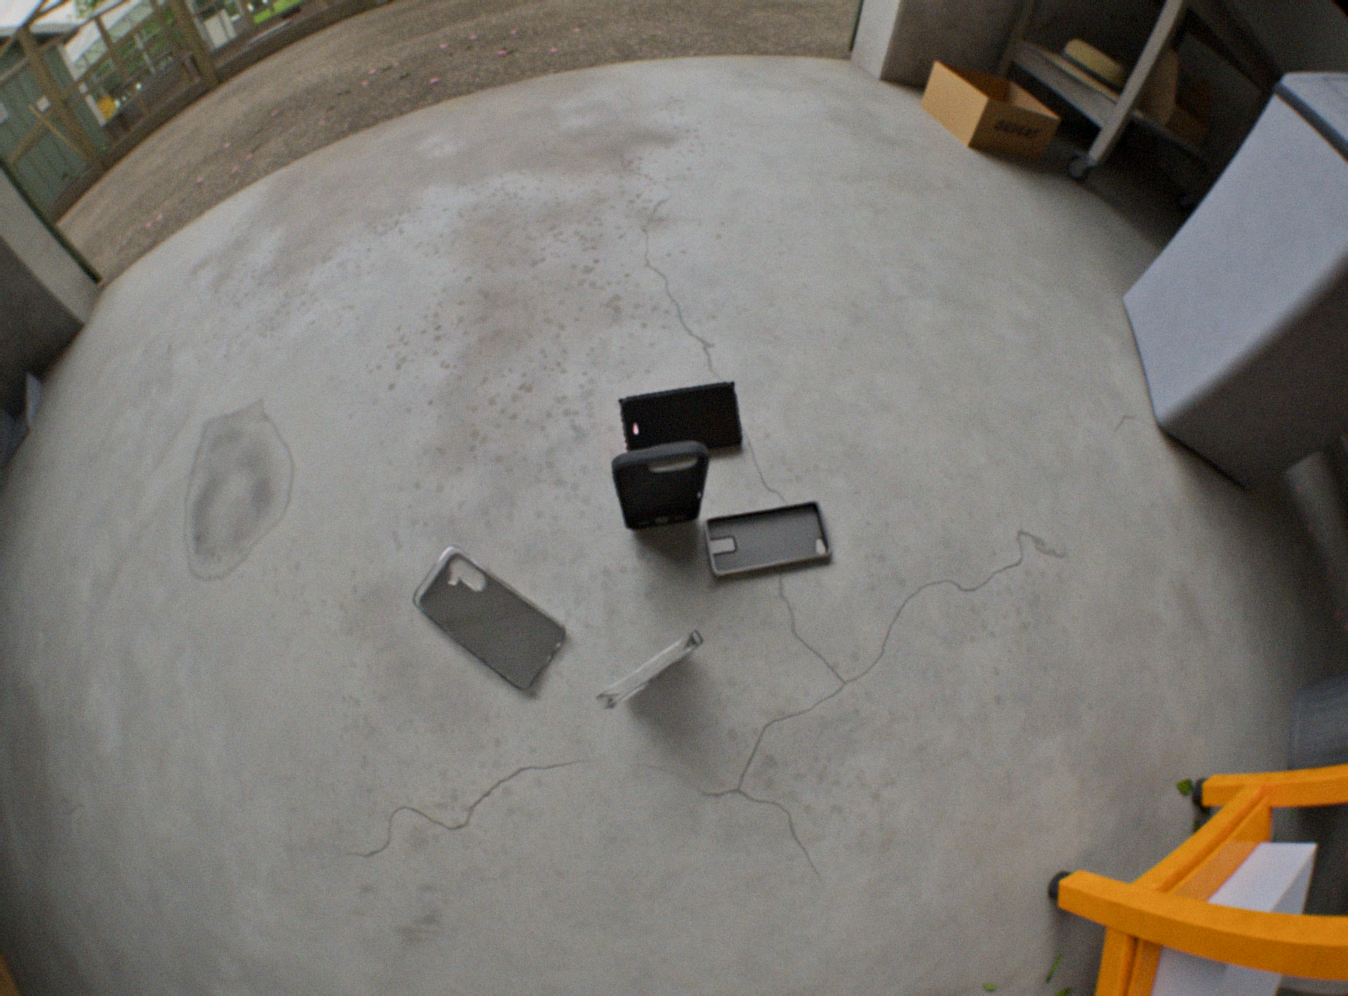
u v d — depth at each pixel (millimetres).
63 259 580
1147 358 589
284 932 319
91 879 260
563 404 562
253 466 537
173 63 1389
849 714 437
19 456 571
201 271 727
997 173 821
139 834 327
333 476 530
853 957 339
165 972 232
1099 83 636
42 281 510
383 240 696
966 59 913
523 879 376
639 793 412
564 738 430
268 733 413
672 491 450
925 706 436
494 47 1101
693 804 408
